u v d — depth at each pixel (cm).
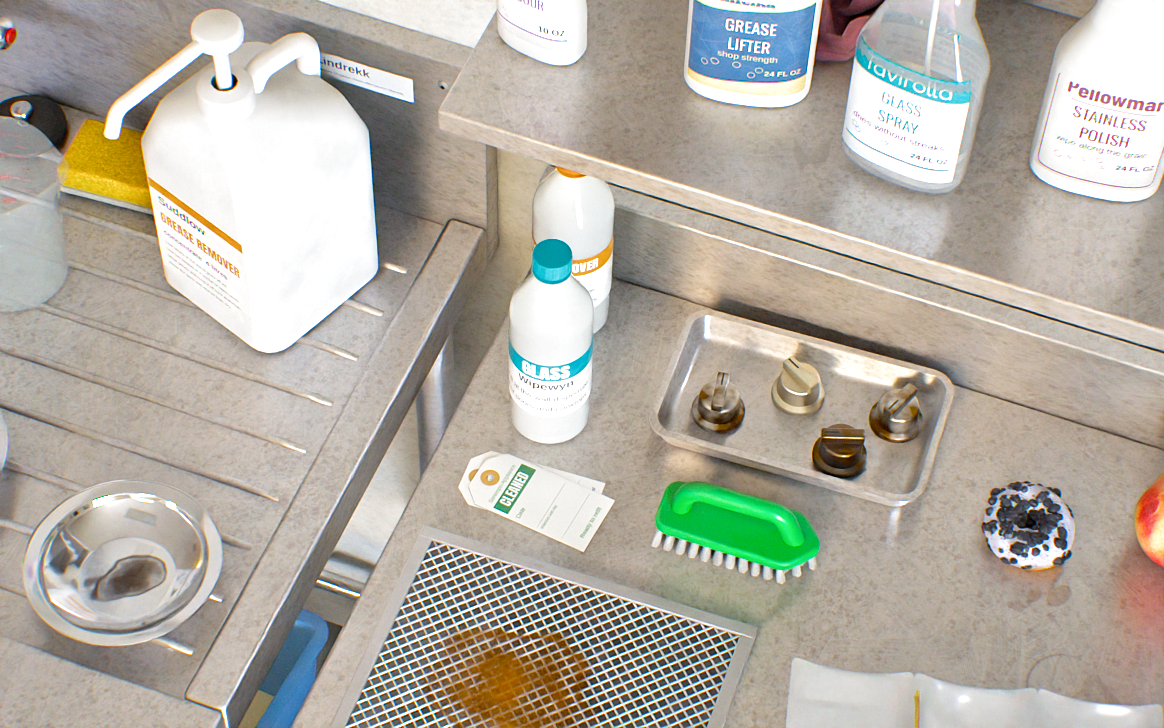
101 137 237.5
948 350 224.0
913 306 221.1
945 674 209.1
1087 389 221.1
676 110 184.0
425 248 235.5
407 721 204.3
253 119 210.1
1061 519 214.7
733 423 222.4
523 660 207.7
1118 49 169.0
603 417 223.9
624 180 181.6
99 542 214.1
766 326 226.7
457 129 184.2
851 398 225.3
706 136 182.6
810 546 212.2
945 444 223.0
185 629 210.3
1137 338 174.3
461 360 258.5
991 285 175.7
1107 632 211.9
